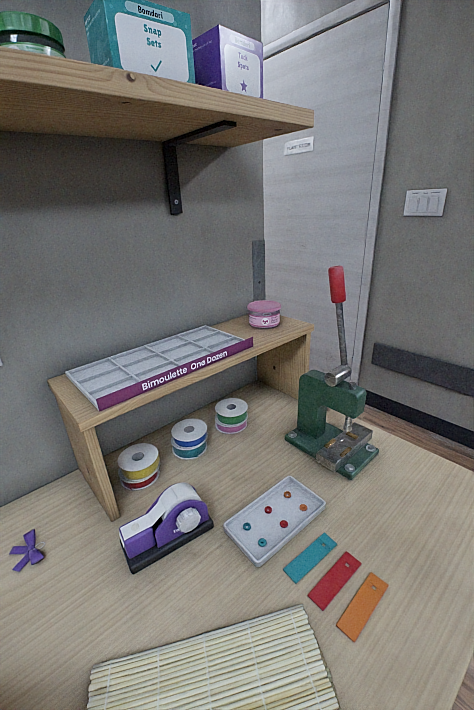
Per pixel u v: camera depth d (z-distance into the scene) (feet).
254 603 1.301
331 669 1.096
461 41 4.076
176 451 2.099
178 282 2.158
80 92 0.993
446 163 4.621
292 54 5.808
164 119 1.362
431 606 1.251
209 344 2.078
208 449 2.158
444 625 1.190
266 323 2.276
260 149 2.280
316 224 6.549
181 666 1.104
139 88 1.083
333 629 1.204
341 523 1.609
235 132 1.686
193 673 1.084
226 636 1.175
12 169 1.427
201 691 1.044
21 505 1.804
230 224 2.299
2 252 1.492
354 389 1.820
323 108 5.705
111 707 1.008
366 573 1.383
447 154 4.579
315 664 1.089
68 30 1.408
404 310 5.746
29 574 1.447
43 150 1.481
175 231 2.037
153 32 1.218
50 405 1.838
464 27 4.010
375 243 5.766
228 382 2.756
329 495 1.768
